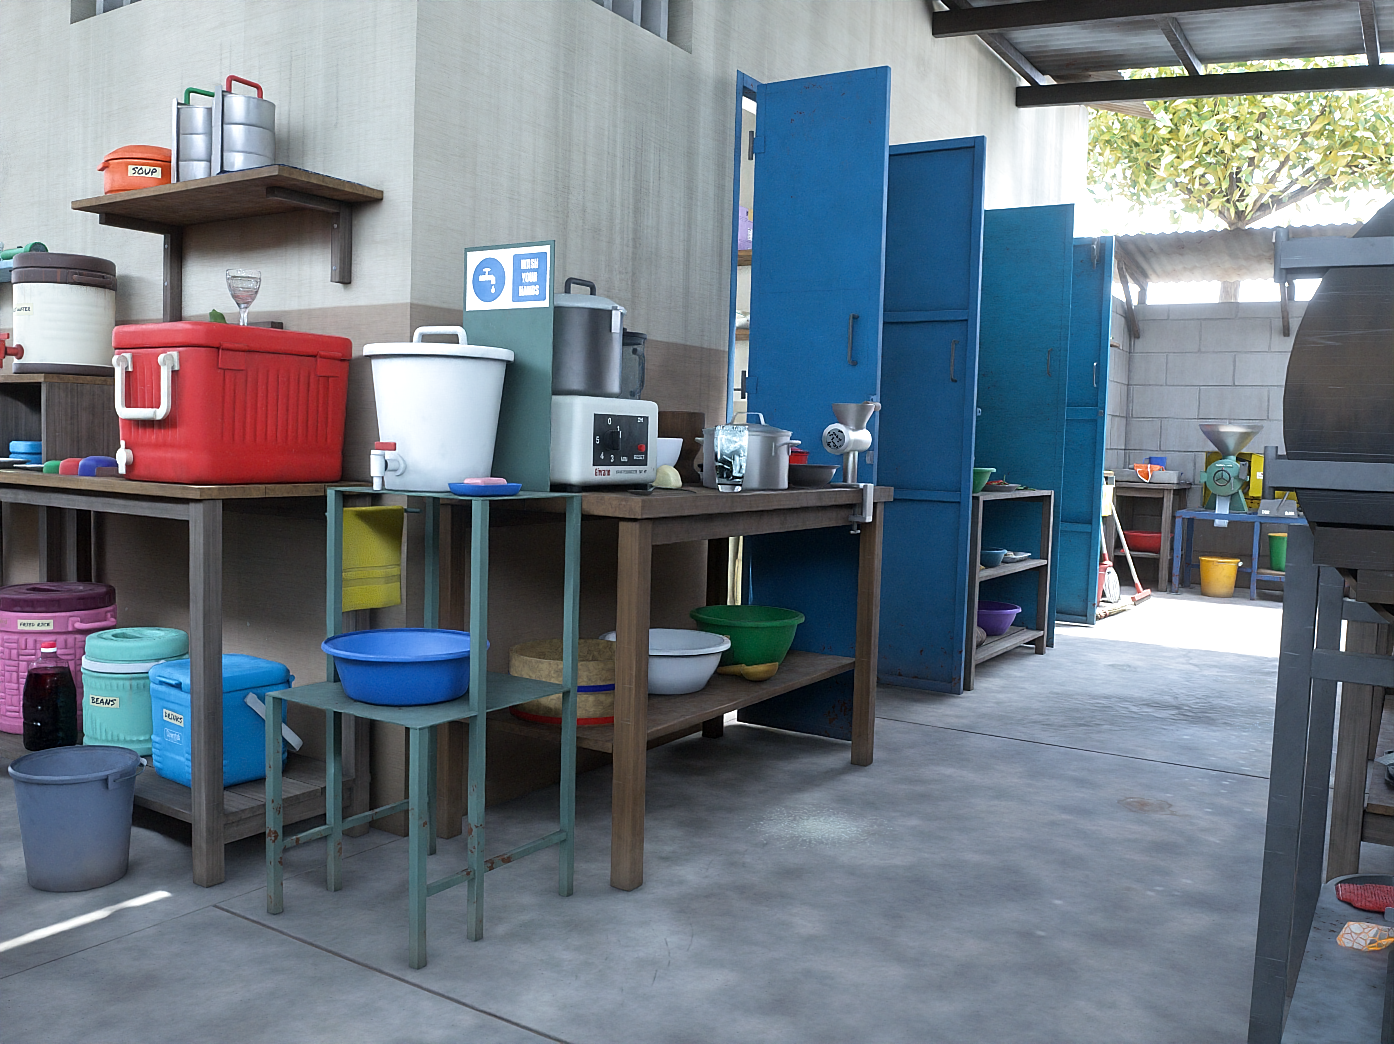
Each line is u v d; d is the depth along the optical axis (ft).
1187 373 27.130
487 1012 6.075
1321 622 6.262
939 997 6.366
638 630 7.659
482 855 6.914
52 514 10.845
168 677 8.189
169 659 8.978
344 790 8.539
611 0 10.187
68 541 10.524
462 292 8.838
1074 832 9.213
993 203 18.882
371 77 8.522
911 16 15.657
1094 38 17.460
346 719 8.590
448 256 8.688
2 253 10.715
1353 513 4.079
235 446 7.626
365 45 8.544
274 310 9.205
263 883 7.669
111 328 9.922
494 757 9.476
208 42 9.538
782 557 12.077
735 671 10.007
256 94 9.229
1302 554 4.518
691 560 11.813
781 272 11.940
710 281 11.787
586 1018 6.028
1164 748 11.920
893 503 14.539
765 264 12.035
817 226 11.701
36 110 11.007
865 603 10.901
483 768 6.877
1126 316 27.317
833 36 13.747
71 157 10.699
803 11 13.087
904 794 10.132
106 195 8.801
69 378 9.445
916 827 9.255
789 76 12.904
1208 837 9.145
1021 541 17.864
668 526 7.965
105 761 7.964
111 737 8.800
